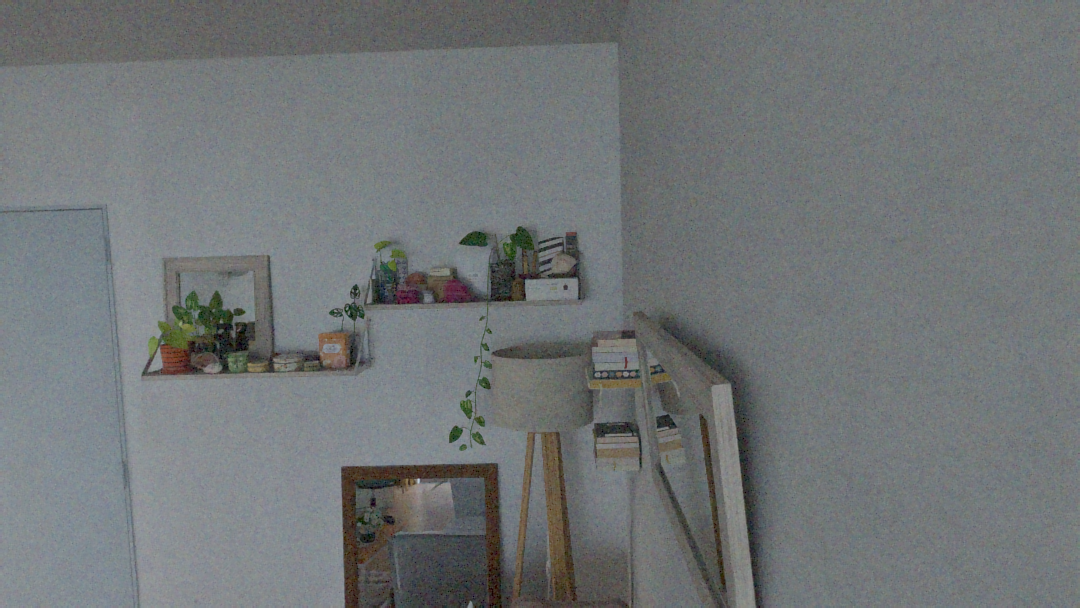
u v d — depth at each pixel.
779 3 0.727
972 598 0.407
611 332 2.101
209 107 2.713
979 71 0.386
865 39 0.527
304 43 2.541
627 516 2.794
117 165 2.742
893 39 0.483
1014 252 0.360
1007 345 0.368
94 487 2.854
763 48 0.787
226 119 2.715
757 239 0.832
